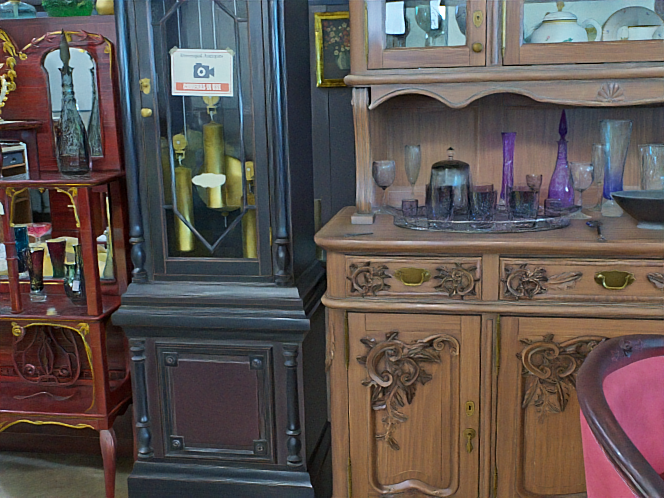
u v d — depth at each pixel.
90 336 2.376
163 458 2.396
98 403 2.418
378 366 2.062
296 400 2.267
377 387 2.062
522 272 1.931
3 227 2.354
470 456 2.060
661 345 1.791
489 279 1.960
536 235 1.955
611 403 1.610
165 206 2.261
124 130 2.198
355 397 2.081
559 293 1.934
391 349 2.031
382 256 1.991
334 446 2.137
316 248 2.803
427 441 2.074
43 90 2.484
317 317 2.307
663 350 1.795
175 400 2.339
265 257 2.237
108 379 2.429
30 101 2.499
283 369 2.271
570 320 1.945
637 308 1.903
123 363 2.643
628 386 1.707
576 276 1.915
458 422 2.042
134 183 2.228
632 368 1.746
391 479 2.117
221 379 2.300
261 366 2.266
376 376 2.049
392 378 2.040
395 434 2.085
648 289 1.897
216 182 2.227
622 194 2.074
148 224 2.277
